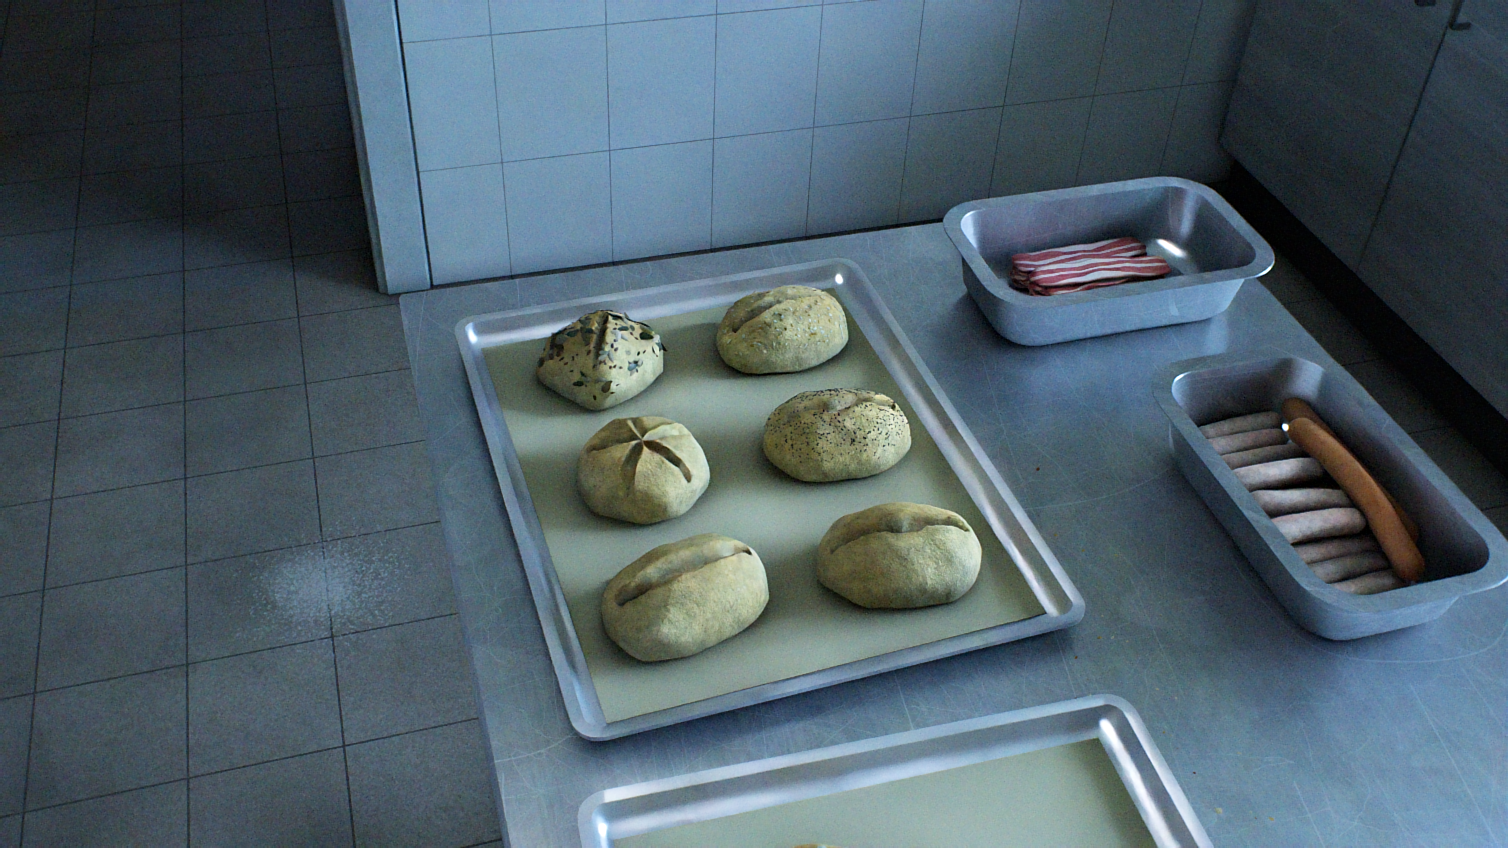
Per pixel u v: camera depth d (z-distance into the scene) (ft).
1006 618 3.244
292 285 9.072
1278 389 3.743
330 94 10.925
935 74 9.233
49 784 6.254
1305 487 3.520
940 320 4.106
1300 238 9.630
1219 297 4.065
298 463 7.848
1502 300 7.795
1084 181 10.161
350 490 7.708
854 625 3.208
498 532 3.394
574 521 3.414
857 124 9.301
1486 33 7.608
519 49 8.297
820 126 9.228
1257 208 10.033
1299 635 3.262
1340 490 3.448
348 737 6.509
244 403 8.202
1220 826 2.870
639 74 8.621
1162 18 9.474
